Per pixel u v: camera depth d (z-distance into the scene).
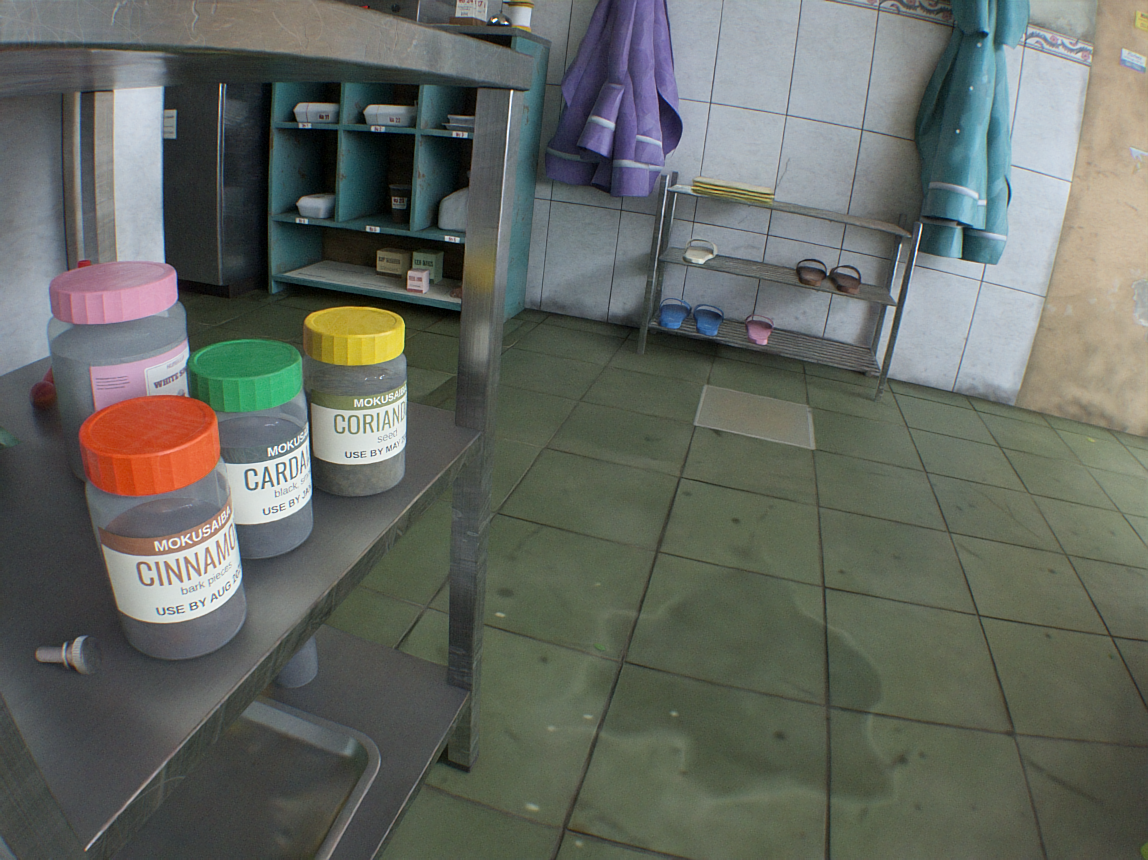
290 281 2.434
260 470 0.372
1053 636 1.062
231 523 0.320
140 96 0.710
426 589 1.073
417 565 1.127
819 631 1.065
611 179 2.229
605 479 1.469
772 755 0.823
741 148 2.210
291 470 0.388
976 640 1.053
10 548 0.353
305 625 0.361
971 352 2.220
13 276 0.599
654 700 0.905
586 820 0.715
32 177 0.592
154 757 0.252
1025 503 1.543
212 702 0.289
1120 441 2.040
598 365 2.110
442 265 2.562
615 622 1.052
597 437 1.652
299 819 0.526
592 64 2.142
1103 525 1.464
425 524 1.240
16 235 0.591
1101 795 0.722
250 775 0.557
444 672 0.728
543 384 1.922
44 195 0.615
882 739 0.851
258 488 0.375
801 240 2.261
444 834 0.676
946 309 2.199
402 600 1.045
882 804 0.746
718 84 2.156
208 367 0.360
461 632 0.680
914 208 2.120
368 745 0.595
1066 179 1.931
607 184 2.232
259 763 0.572
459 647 0.689
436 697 0.693
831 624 1.084
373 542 0.430
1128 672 0.964
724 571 1.203
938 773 0.789
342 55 0.280
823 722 0.880
